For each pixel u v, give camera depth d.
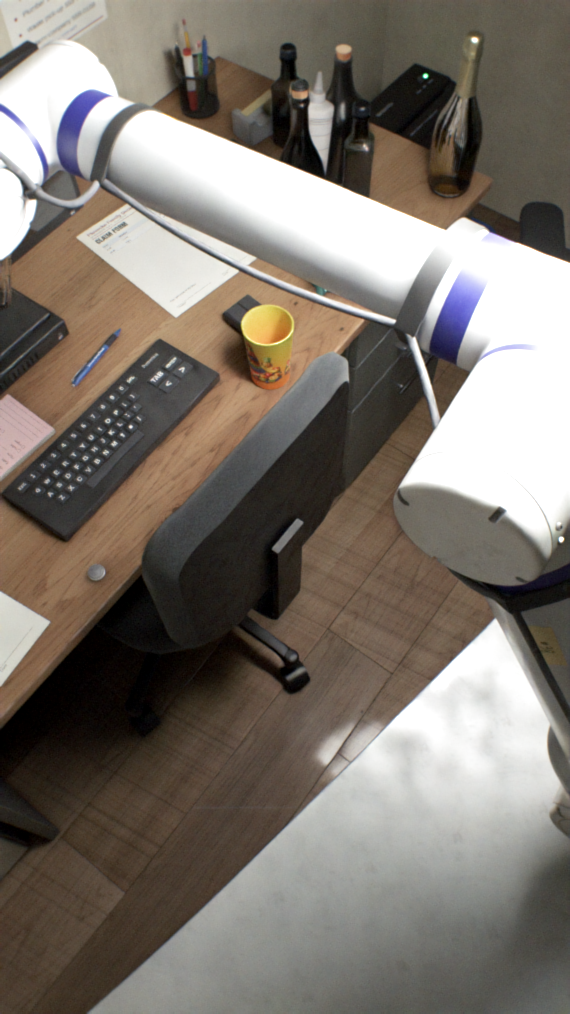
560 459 0.573
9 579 1.194
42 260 1.496
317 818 1.195
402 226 0.689
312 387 1.071
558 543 0.583
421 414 2.210
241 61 1.874
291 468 1.108
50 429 1.306
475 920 1.126
